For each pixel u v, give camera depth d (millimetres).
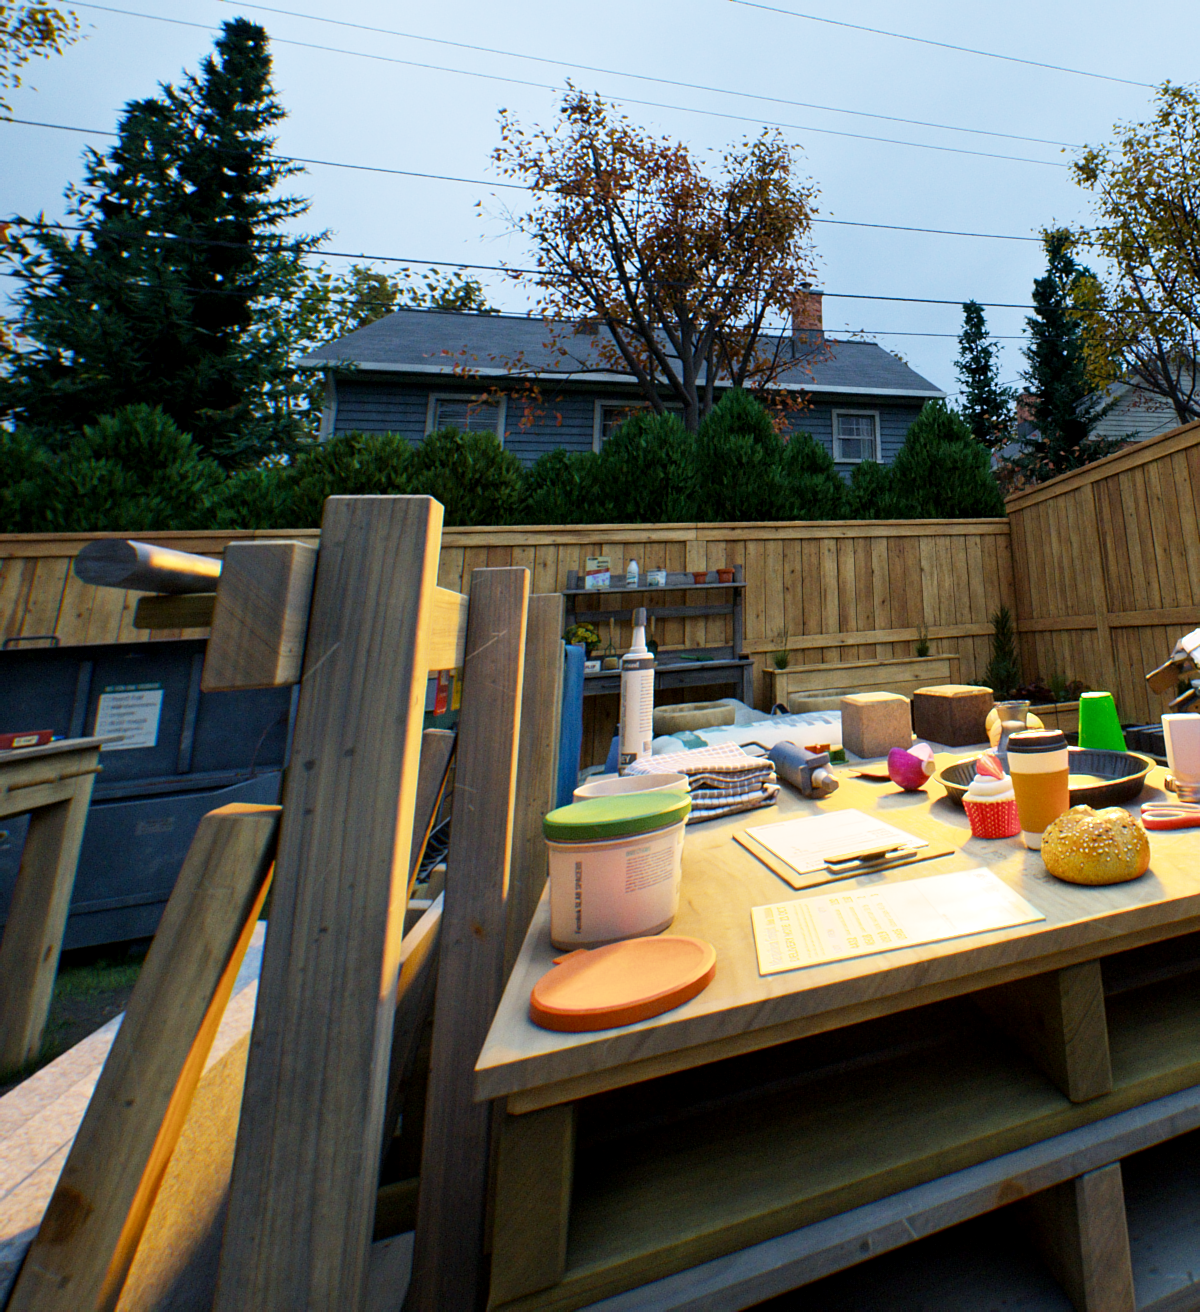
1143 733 3075
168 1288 586
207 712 3612
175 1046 428
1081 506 5488
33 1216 412
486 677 960
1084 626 5374
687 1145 549
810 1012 500
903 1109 572
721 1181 509
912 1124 554
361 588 514
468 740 936
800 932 591
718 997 497
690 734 1783
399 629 515
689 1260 463
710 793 1004
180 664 3610
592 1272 446
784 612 5681
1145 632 4755
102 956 2906
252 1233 419
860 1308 552
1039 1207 588
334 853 473
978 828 828
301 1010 450
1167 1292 549
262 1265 418
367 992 462
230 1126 631
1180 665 1055
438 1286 803
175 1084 425
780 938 582
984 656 6163
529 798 1369
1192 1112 583
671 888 631
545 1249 437
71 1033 2279
